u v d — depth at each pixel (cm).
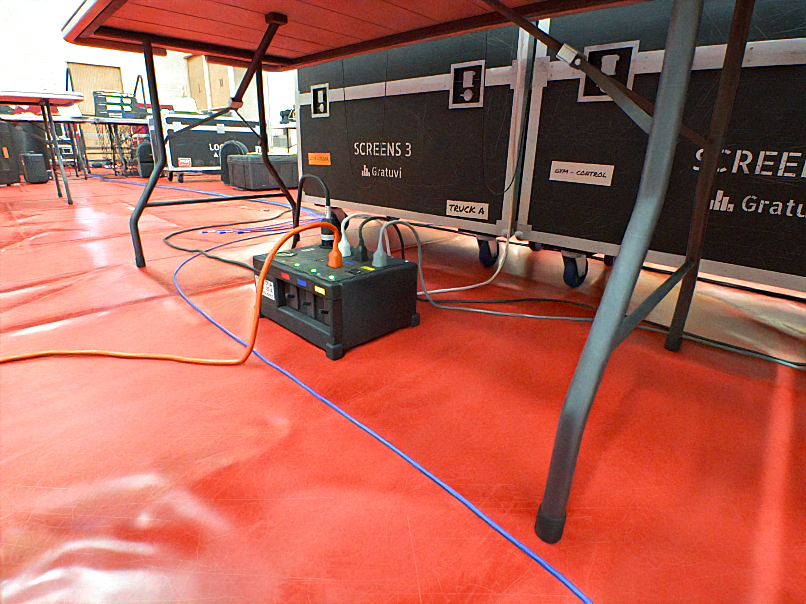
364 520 43.6
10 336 82.1
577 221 106.0
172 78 1463.2
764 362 79.7
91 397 63.1
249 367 73.7
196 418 59.2
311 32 117.5
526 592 36.4
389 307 85.4
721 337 90.9
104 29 109.7
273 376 71.0
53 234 179.9
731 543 41.0
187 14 101.2
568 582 36.8
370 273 80.2
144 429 56.4
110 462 50.1
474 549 40.6
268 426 58.1
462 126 123.1
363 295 79.0
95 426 56.5
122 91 1041.4
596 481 49.5
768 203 78.3
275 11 99.3
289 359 77.0
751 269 82.6
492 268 141.6
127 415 59.2
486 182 115.8
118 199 304.7
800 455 53.8
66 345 79.3
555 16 90.5
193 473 49.1
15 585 34.7
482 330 91.8
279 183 162.1
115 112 504.2
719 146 61.7
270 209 265.3
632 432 58.6
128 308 98.7
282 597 35.4
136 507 43.9
